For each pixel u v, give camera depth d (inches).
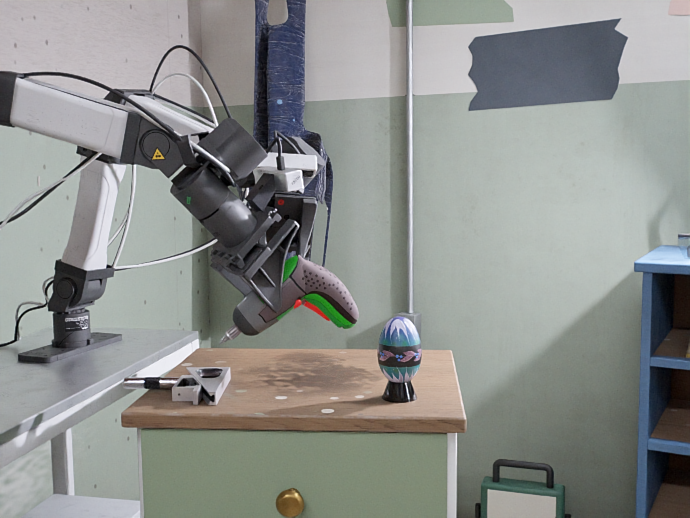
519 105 78.43
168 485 40.02
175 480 39.96
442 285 84.22
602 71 74.44
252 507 39.77
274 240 41.38
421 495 38.98
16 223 74.11
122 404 86.95
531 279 79.64
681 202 72.38
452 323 84.11
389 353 40.15
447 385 43.58
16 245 74.21
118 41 84.19
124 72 85.12
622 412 76.72
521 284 80.17
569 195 77.05
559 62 76.21
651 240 73.92
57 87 39.36
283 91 87.41
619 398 76.72
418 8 82.40
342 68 87.26
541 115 77.56
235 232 40.99
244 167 40.11
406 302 86.40
